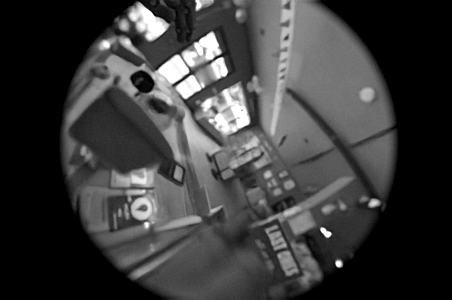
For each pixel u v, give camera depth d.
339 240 2.328
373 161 0.941
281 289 1.297
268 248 0.356
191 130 2.972
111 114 0.059
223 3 1.446
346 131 1.280
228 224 0.066
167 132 1.806
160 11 0.069
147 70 1.952
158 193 1.038
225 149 3.018
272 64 2.234
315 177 2.915
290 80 2.010
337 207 1.244
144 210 0.322
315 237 3.663
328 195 1.480
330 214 1.334
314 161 2.642
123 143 0.081
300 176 4.183
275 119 4.004
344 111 1.174
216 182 2.763
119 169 0.101
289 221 1.546
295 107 2.393
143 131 0.079
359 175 1.192
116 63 1.084
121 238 0.288
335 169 1.867
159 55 1.937
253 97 4.636
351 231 1.677
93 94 0.412
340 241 2.272
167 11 0.071
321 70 1.195
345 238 1.970
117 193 0.379
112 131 0.070
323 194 1.640
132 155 0.092
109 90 0.051
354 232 1.564
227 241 0.054
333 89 1.182
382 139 0.746
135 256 0.265
